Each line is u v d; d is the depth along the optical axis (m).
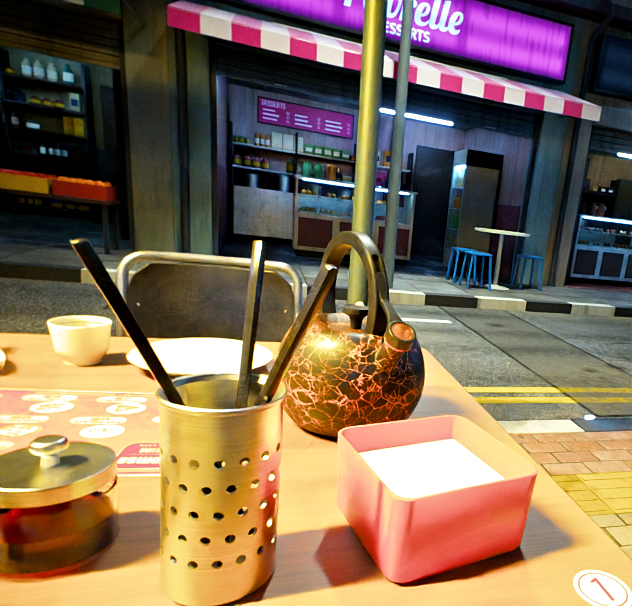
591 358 4.352
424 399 0.763
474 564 0.419
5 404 0.593
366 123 1.839
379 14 1.763
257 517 0.347
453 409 0.739
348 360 0.559
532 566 0.425
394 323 0.547
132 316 0.301
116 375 0.714
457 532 0.395
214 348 0.839
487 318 5.510
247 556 0.348
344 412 0.566
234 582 0.347
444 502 0.378
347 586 0.379
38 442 0.359
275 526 0.370
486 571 0.412
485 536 0.412
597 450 2.566
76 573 0.365
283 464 0.534
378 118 1.855
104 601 0.344
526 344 4.560
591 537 0.476
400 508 0.364
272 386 0.329
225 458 0.322
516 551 0.441
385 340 0.543
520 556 0.436
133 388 0.678
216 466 0.356
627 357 4.547
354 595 0.371
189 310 1.284
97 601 0.344
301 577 0.382
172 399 0.326
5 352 0.749
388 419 0.594
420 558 0.383
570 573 0.423
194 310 1.289
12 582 0.352
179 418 0.313
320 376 0.557
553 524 0.488
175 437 0.318
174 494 0.327
